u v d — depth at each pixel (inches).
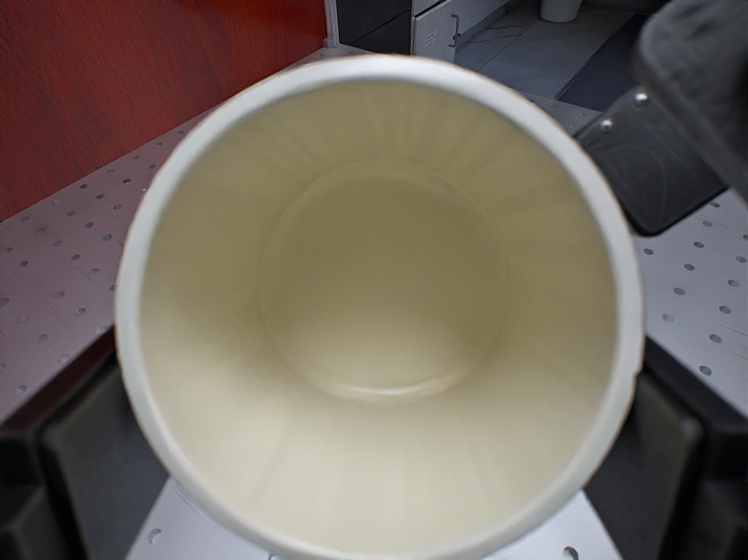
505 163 3.34
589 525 16.22
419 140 3.97
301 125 3.27
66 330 23.06
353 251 5.48
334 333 5.58
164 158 33.09
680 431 2.30
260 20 37.98
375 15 58.53
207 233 3.60
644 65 2.34
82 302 24.26
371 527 3.18
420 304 5.48
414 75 2.62
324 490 3.55
